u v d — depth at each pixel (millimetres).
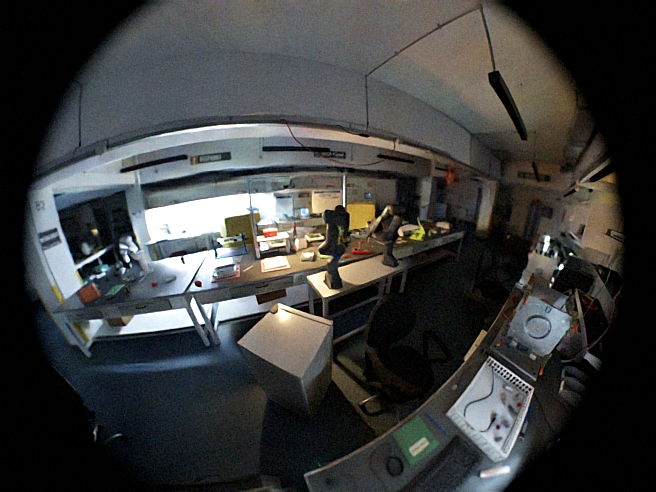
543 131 1273
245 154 3769
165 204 3261
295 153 4274
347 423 980
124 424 529
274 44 922
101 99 515
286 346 888
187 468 474
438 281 2867
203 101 998
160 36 448
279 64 1112
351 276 1700
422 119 1956
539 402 283
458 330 1731
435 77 1229
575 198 1133
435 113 2020
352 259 2020
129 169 1791
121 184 2209
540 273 1031
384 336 1176
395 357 1118
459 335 1654
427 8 447
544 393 303
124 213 4820
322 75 1297
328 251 1461
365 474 303
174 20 383
